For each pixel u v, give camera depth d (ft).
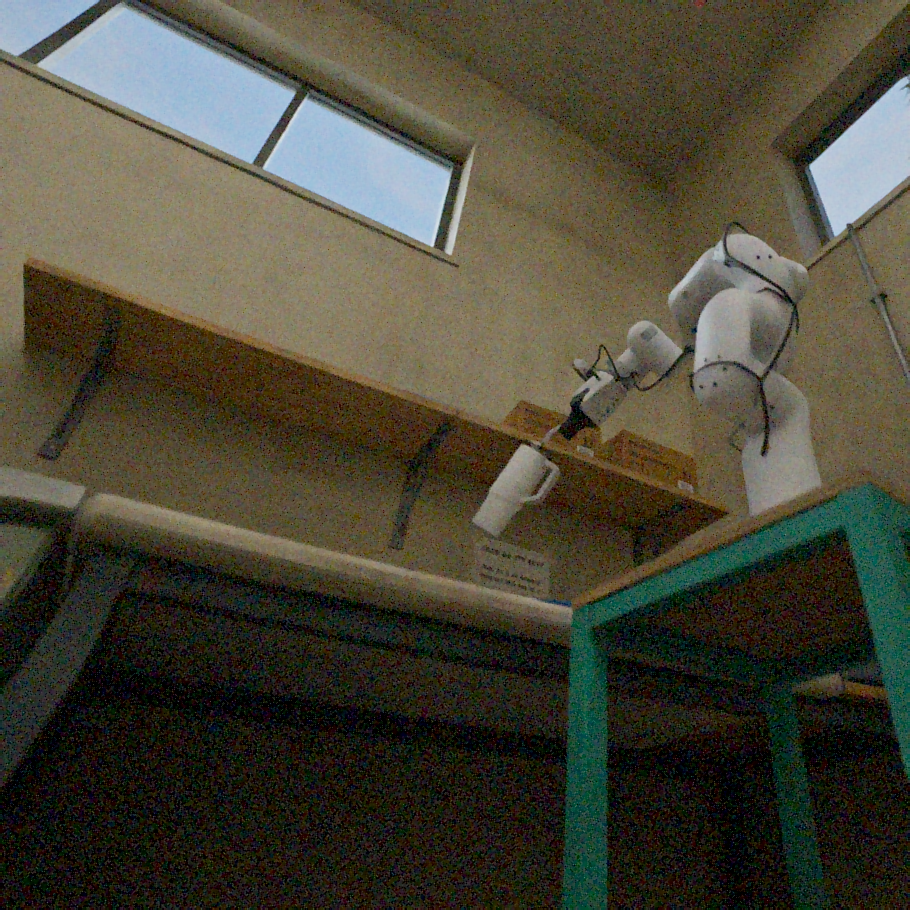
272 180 6.065
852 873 4.165
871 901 4.034
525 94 9.442
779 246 7.361
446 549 5.013
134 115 5.607
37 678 1.936
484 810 4.150
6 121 4.998
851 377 5.752
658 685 3.075
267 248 5.658
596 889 2.006
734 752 4.893
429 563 4.878
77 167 5.086
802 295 3.721
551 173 8.894
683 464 5.987
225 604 2.297
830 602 2.515
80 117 5.351
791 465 2.720
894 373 5.380
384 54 8.276
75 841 3.217
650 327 4.637
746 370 2.831
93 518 2.120
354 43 8.054
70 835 3.218
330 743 3.901
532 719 4.009
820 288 6.524
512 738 4.268
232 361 4.327
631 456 5.660
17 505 2.072
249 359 4.309
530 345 6.775
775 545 1.981
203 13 7.211
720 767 4.978
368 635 2.502
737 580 2.123
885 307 5.665
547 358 6.806
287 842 3.544
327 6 8.184
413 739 3.947
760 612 2.604
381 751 4.025
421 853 3.837
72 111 5.343
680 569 2.249
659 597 2.272
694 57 9.003
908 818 4.000
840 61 7.704
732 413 2.905
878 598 1.655
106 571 2.146
